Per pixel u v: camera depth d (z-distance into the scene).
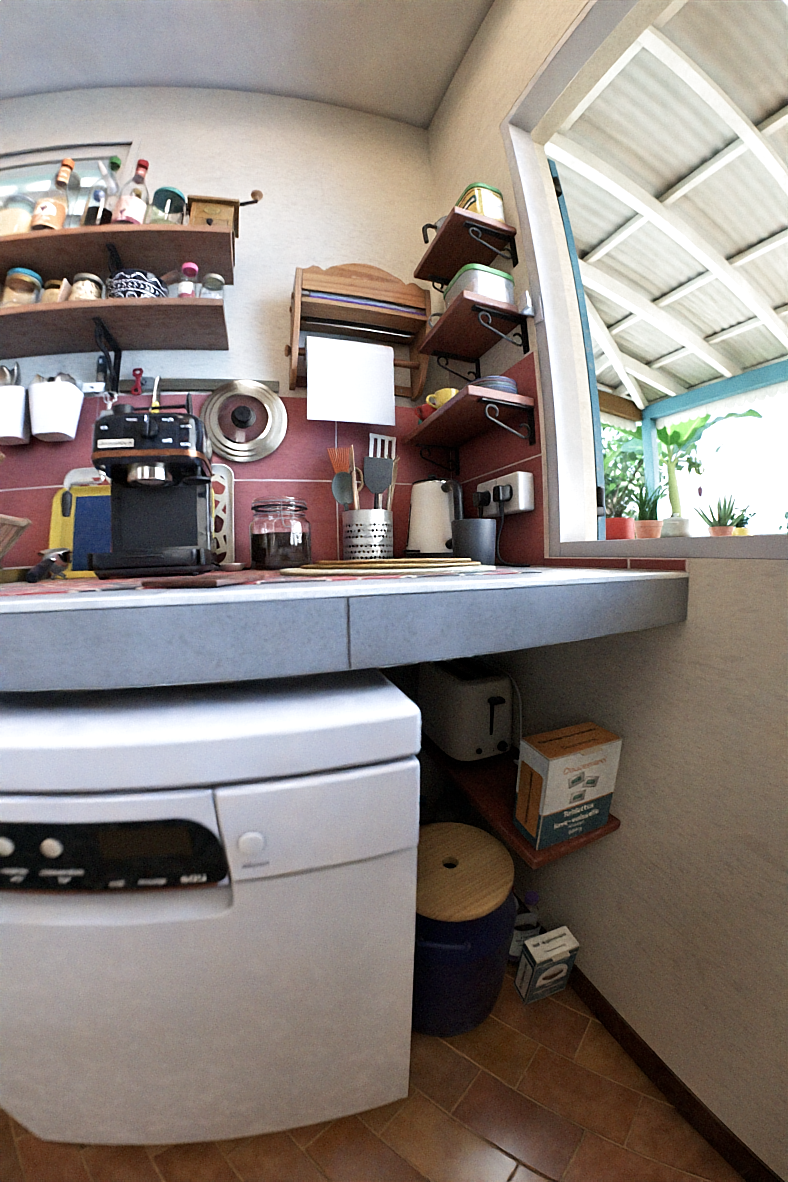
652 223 1.476
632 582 0.399
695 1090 0.259
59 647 0.233
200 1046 0.244
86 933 0.211
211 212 0.661
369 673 0.372
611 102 0.879
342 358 0.856
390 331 0.926
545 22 0.373
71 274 0.670
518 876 0.799
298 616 0.286
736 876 0.333
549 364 0.660
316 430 0.944
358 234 0.934
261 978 0.260
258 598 0.276
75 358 0.746
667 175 1.144
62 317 0.598
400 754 0.280
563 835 0.505
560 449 0.675
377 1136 0.318
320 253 0.907
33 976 0.194
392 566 0.477
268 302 0.881
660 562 0.474
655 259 1.727
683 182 1.134
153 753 0.224
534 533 0.744
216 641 0.269
